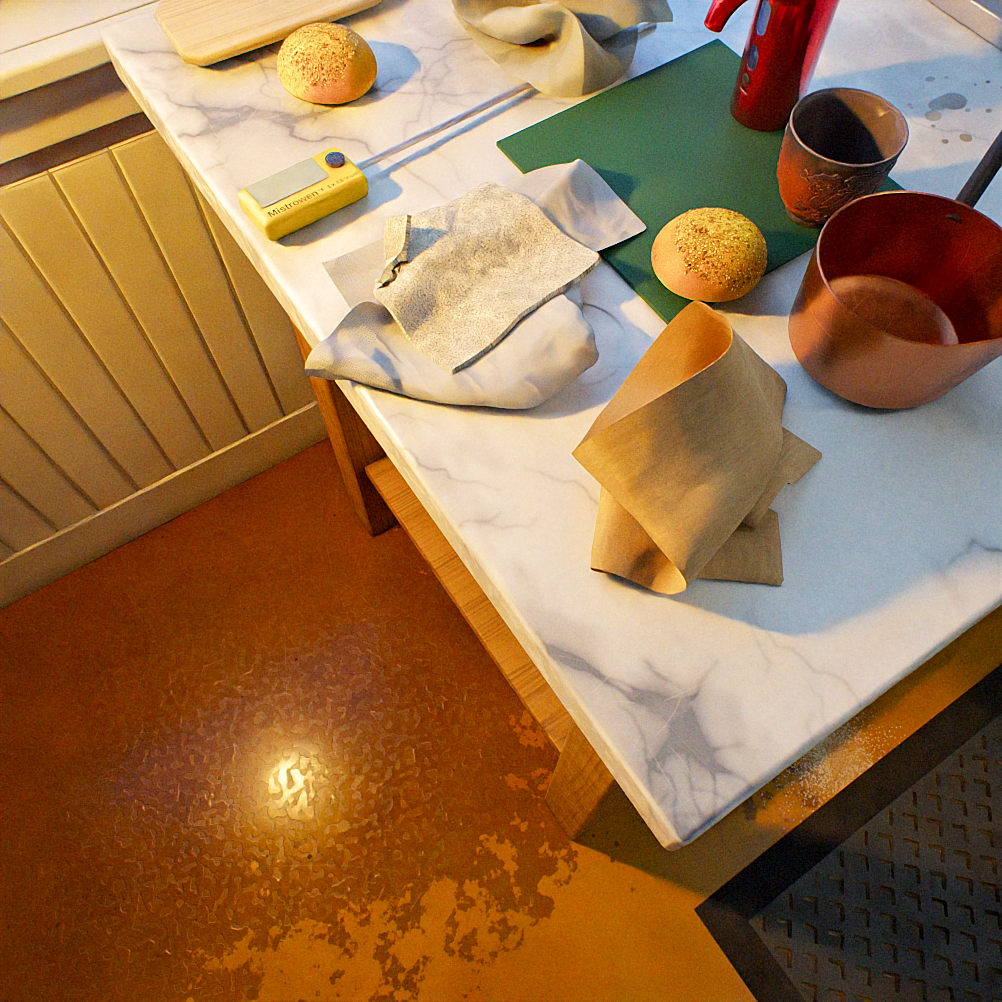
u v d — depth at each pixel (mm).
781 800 1224
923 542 491
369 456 1205
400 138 647
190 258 1046
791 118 550
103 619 1343
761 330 563
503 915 1151
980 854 1184
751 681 452
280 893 1162
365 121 655
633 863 1183
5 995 1108
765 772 430
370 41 700
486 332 543
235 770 1237
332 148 612
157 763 1241
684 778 428
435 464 513
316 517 1431
